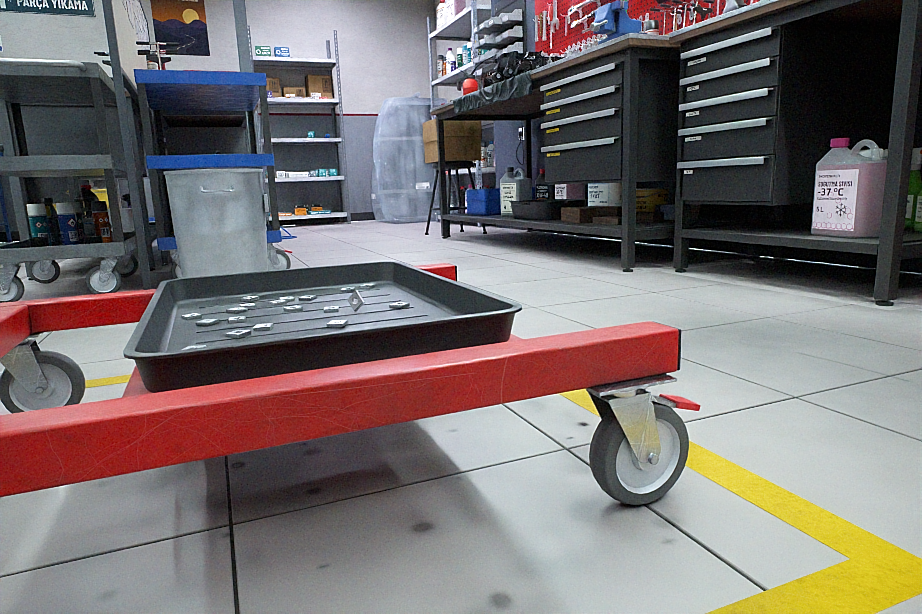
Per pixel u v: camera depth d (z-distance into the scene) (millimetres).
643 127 2427
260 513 721
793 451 826
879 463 783
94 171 2444
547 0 4182
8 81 2218
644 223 2748
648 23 3006
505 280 2378
